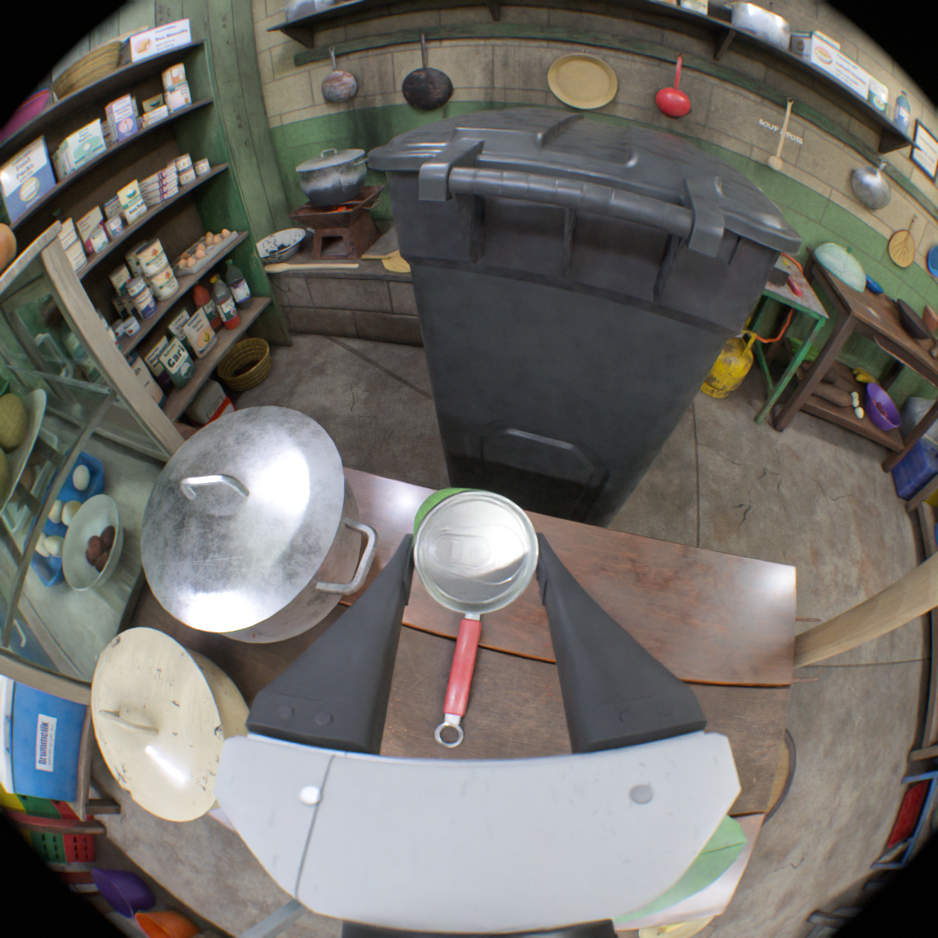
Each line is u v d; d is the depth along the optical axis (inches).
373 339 76.57
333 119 55.22
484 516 6.89
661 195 14.59
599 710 3.76
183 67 22.10
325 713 3.64
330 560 14.20
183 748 9.21
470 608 6.78
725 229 14.75
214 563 12.14
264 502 13.37
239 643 16.67
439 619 17.72
